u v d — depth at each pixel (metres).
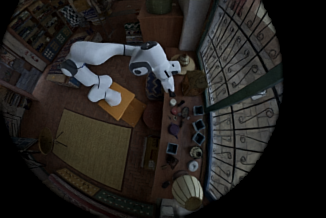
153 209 0.668
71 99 1.948
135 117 1.534
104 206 0.622
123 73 2.042
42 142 1.092
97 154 1.295
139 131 1.421
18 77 3.302
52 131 1.598
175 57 1.141
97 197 0.743
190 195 0.296
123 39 2.661
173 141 0.754
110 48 0.435
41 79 2.636
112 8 4.427
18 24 1.492
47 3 2.257
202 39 0.927
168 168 0.638
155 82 1.445
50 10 2.430
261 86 0.244
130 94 1.029
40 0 2.078
